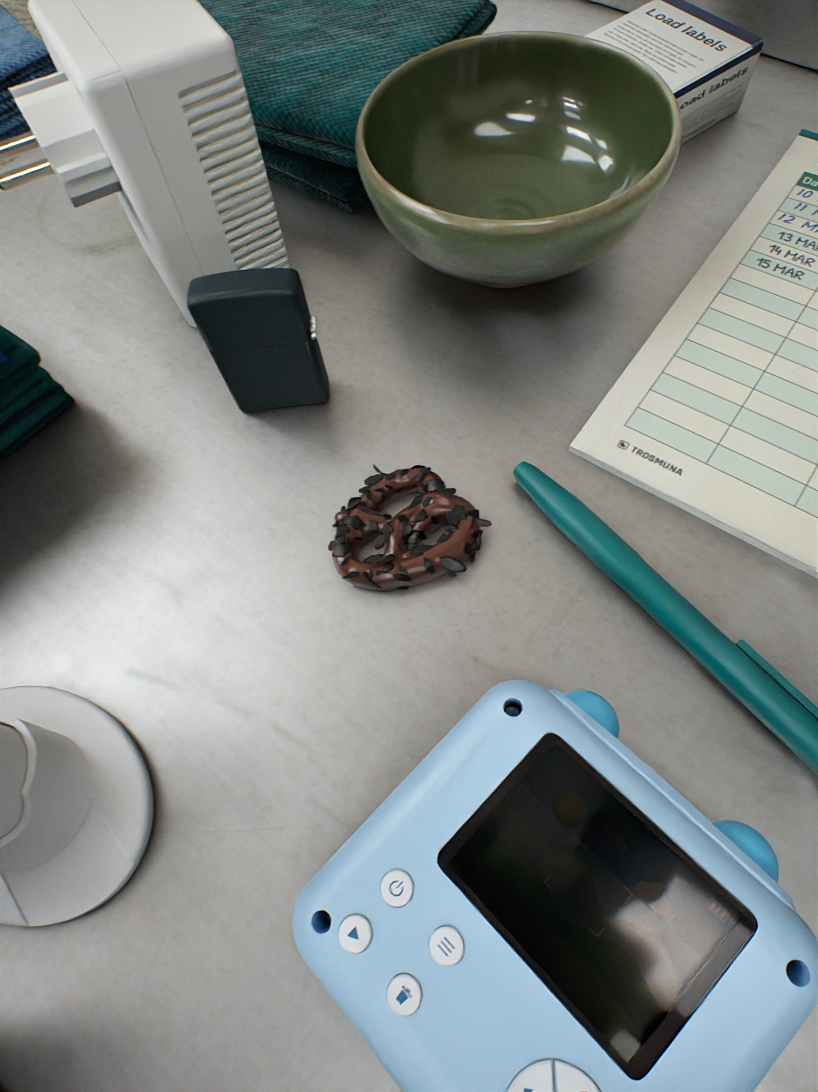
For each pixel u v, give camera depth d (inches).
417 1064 4.92
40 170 8.45
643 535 8.46
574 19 13.95
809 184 10.91
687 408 9.07
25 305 11.34
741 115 12.08
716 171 11.45
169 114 8.00
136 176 8.35
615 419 9.11
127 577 8.80
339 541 8.39
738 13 12.57
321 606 8.38
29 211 12.51
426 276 10.87
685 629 7.46
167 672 8.15
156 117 7.94
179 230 9.20
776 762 7.14
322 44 11.29
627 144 9.98
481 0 11.62
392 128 10.13
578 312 10.25
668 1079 4.66
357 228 11.54
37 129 8.07
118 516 9.24
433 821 5.53
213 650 8.23
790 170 11.10
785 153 11.28
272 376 9.19
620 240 9.04
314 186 11.71
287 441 9.59
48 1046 6.52
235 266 10.14
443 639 8.06
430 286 10.76
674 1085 4.64
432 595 8.33
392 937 5.24
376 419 9.64
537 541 8.55
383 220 9.32
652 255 10.67
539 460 9.10
